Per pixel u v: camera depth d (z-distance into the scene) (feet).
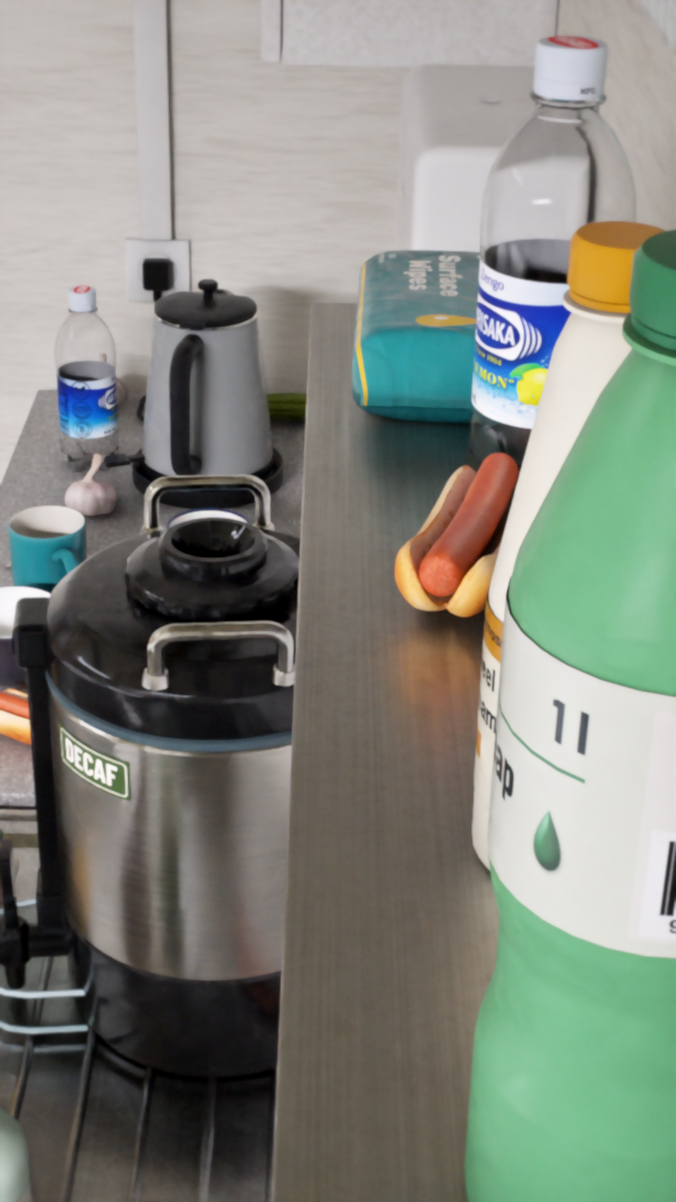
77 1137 3.975
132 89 7.289
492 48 5.160
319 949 1.916
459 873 2.039
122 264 7.642
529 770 1.314
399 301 3.258
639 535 1.204
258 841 3.812
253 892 3.873
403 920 1.962
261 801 3.765
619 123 3.996
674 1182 1.430
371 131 7.367
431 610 2.517
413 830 2.110
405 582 2.482
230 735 3.666
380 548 2.757
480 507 2.628
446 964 1.899
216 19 7.155
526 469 1.832
